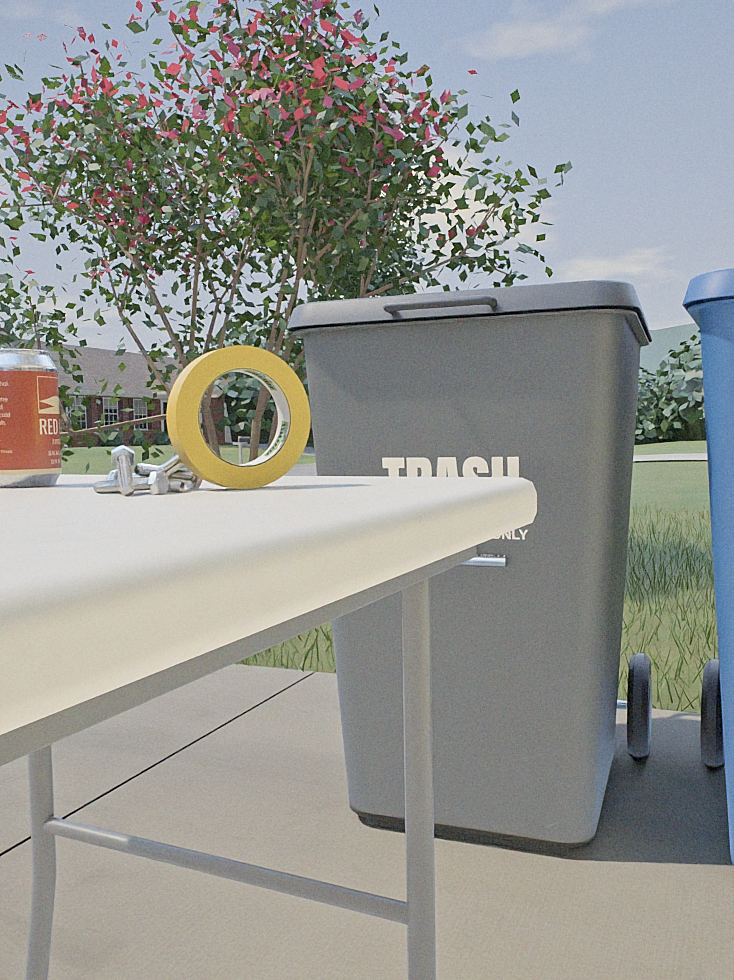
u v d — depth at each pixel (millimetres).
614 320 1410
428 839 723
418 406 1525
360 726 1650
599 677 1507
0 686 234
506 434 1476
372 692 1631
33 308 5838
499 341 1459
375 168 4758
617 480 1522
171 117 4246
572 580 1468
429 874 725
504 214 5287
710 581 4343
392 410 1544
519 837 1563
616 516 1558
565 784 1520
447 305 1417
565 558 1467
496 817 1574
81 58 5120
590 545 1456
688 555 5003
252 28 3855
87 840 893
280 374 683
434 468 1530
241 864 816
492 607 1525
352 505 502
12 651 238
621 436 1545
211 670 398
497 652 1532
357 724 1652
